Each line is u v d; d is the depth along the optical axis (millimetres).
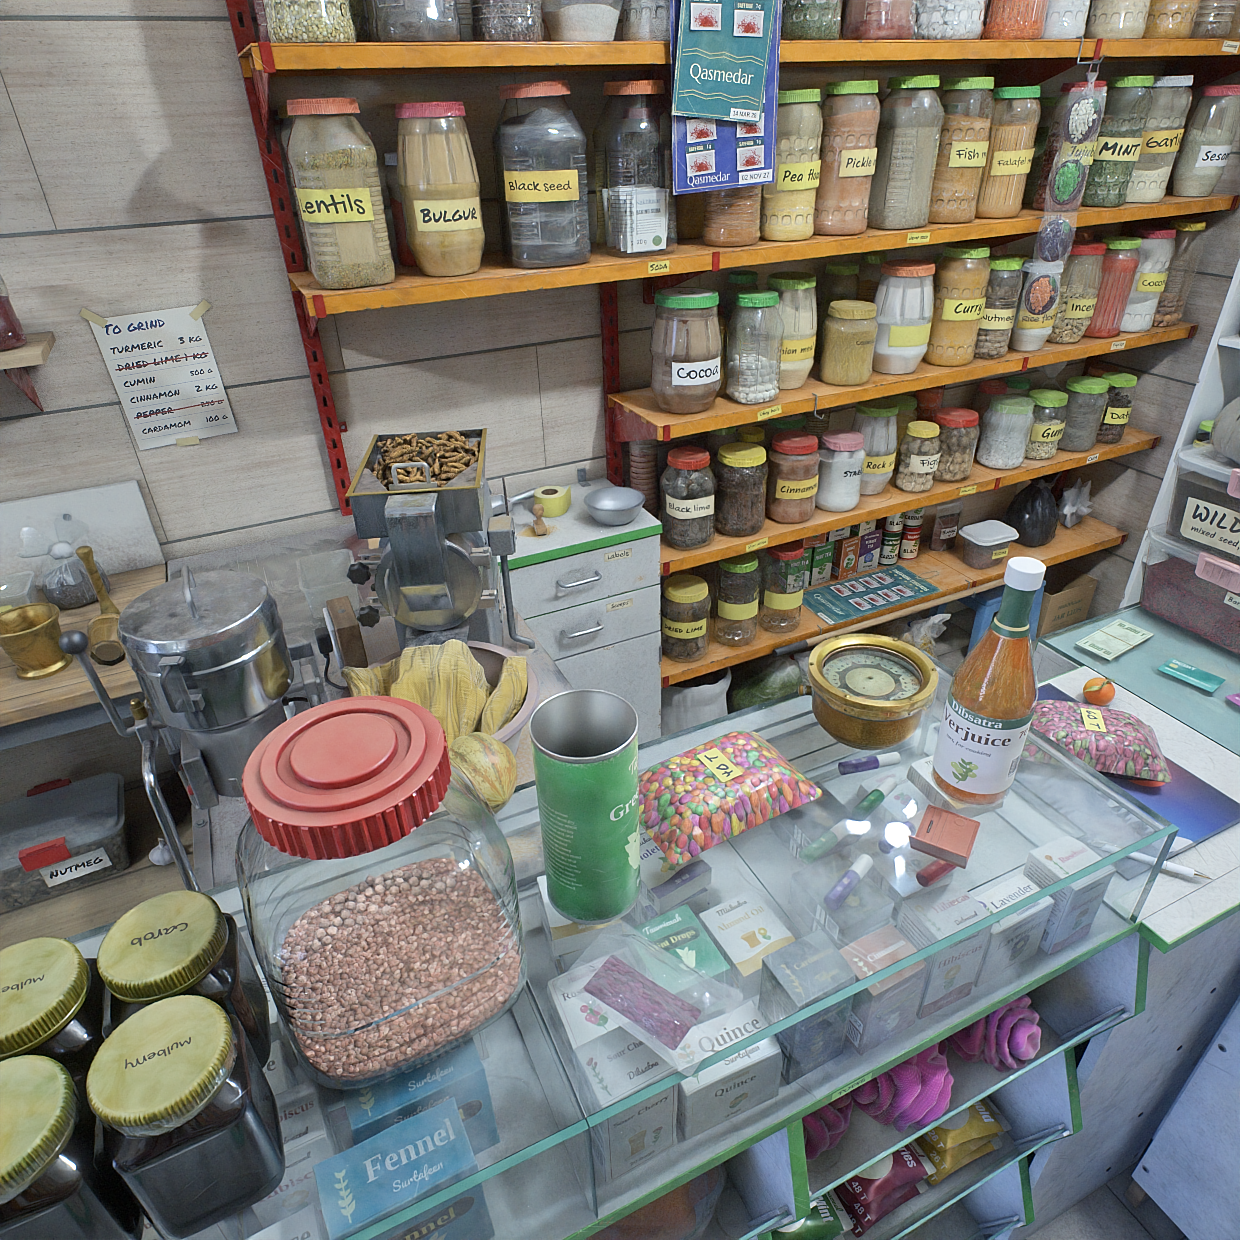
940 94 2194
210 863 1275
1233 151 2405
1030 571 793
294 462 1928
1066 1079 1174
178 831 1972
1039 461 2639
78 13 1420
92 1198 539
